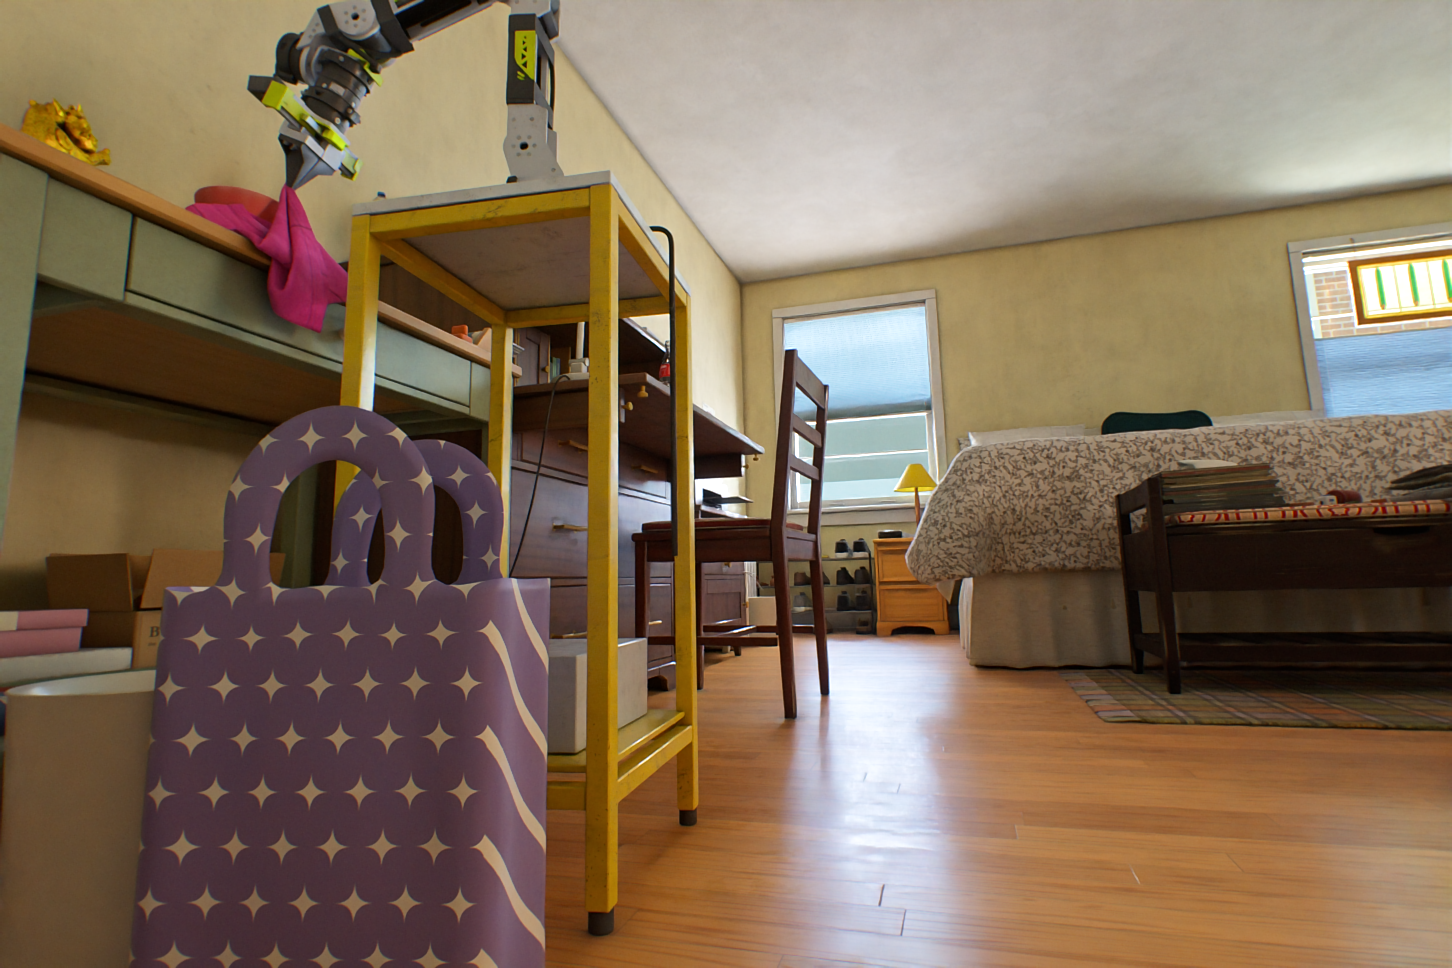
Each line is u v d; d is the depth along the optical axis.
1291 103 3.402
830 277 5.119
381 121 1.952
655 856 0.885
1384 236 4.198
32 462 1.164
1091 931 0.672
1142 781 1.148
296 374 1.130
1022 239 4.712
